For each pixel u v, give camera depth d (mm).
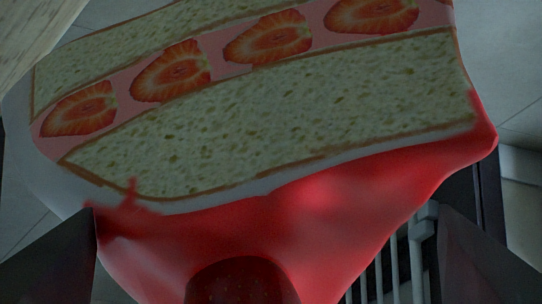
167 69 282
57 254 235
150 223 255
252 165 257
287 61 272
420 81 261
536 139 2529
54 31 466
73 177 269
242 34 282
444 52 265
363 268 270
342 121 258
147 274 267
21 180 2655
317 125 259
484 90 2348
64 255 237
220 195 254
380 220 263
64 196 269
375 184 253
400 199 258
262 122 263
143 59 287
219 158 260
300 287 270
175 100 275
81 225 250
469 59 2248
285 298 254
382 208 260
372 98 260
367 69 266
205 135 266
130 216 258
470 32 2168
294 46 275
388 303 2982
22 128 293
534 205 2532
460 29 2158
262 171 255
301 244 260
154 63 285
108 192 264
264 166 256
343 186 255
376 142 253
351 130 256
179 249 256
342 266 268
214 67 278
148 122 274
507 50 2222
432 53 266
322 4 282
